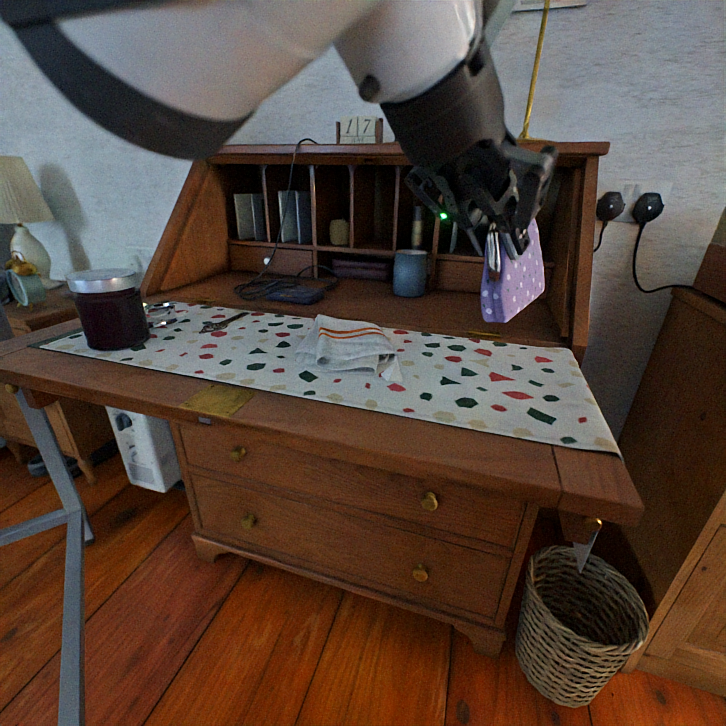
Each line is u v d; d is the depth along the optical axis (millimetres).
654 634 758
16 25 141
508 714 753
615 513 274
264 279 883
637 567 820
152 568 1022
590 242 568
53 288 1281
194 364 456
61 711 634
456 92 223
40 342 509
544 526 1180
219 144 195
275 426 345
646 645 771
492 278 352
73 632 745
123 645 850
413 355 495
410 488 726
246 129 1008
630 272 876
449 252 819
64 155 1215
